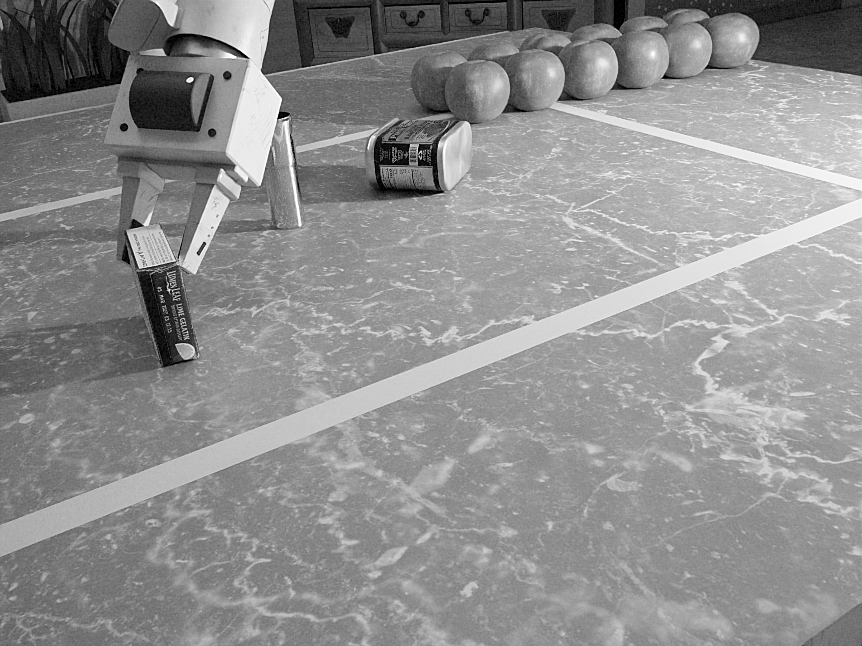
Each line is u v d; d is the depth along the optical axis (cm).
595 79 111.0
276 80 142.4
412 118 112.6
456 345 56.8
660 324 57.4
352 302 63.9
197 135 60.1
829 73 118.2
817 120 98.0
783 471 42.8
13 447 49.8
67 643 36.1
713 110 105.2
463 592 37.1
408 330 59.2
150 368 57.1
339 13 300.8
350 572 38.7
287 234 77.7
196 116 59.6
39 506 44.7
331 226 78.7
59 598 38.6
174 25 61.9
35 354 60.1
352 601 37.1
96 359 58.8
